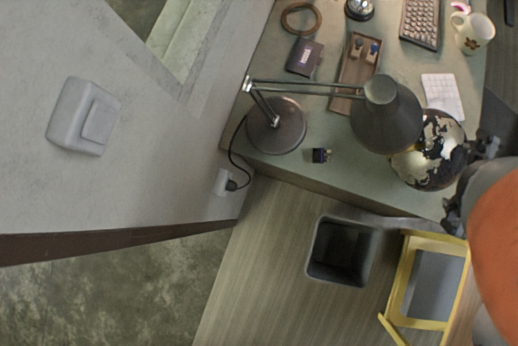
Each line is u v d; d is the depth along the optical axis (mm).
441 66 873
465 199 261
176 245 1679
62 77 306
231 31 750
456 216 400
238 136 925
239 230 1646
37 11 234
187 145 724
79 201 410
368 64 897
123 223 552
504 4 1574
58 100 309
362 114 517
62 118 305
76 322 1704
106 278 1708
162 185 665
